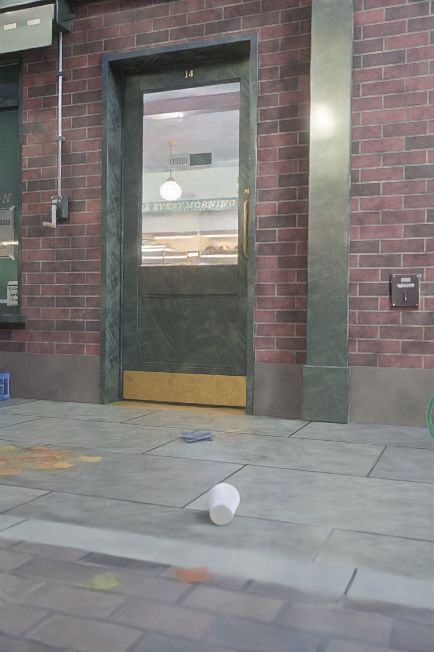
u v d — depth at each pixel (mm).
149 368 4085
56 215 4041
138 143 4087
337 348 3423
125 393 4150
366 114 3396
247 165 3825
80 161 4042
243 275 3845
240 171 3841
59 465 2378
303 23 3510
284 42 3551
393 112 3346
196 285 3958
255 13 3609
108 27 3952
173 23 3793
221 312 3914
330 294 3432
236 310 3874
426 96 3285
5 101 4280
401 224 3341
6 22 4034
